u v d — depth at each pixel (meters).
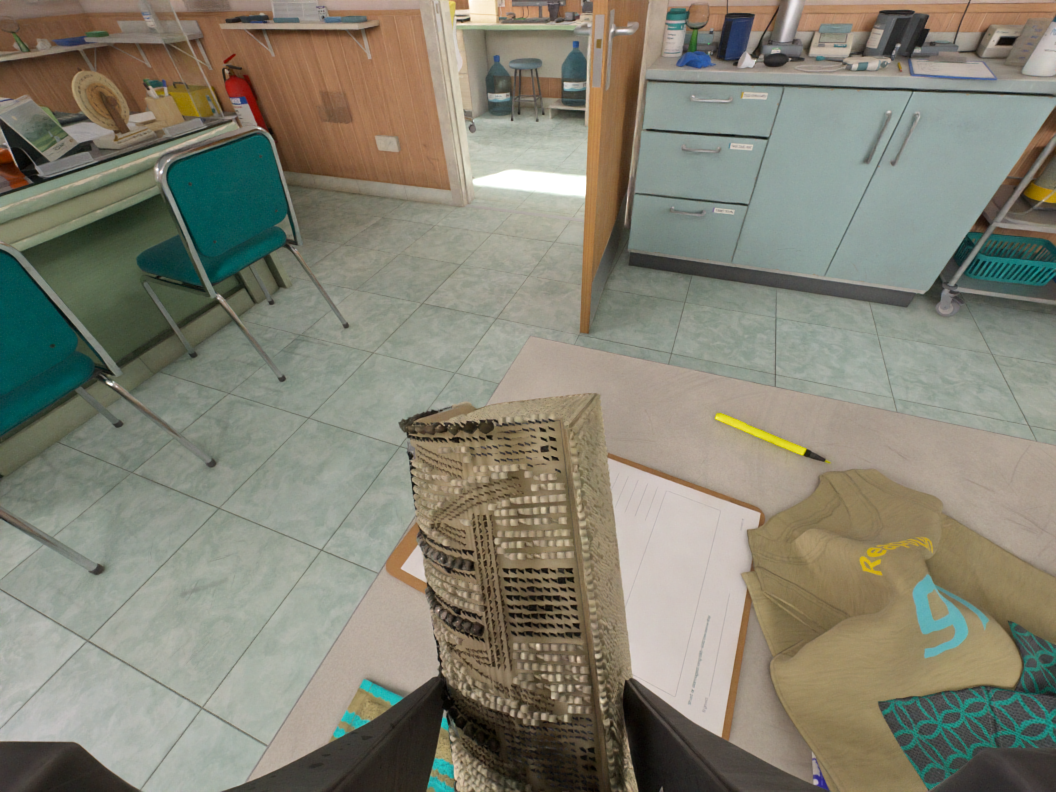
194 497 1.392
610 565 0.135
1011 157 1.487
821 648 0.336
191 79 3.029
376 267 2.402
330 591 1.169
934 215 1.669
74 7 2.927
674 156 1.847
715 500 0.463
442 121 2.598
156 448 1.539
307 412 1.640
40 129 1.408
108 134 1.546
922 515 0.419
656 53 2.028
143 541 1.289
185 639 1.097
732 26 1.626
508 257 2.434
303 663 1.050
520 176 3.322
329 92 2.734
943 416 1.527
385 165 2.942
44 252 1.449
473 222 2.771
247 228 1.515
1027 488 0.467
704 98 1.677
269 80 2.824
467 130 4.261
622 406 0.570
